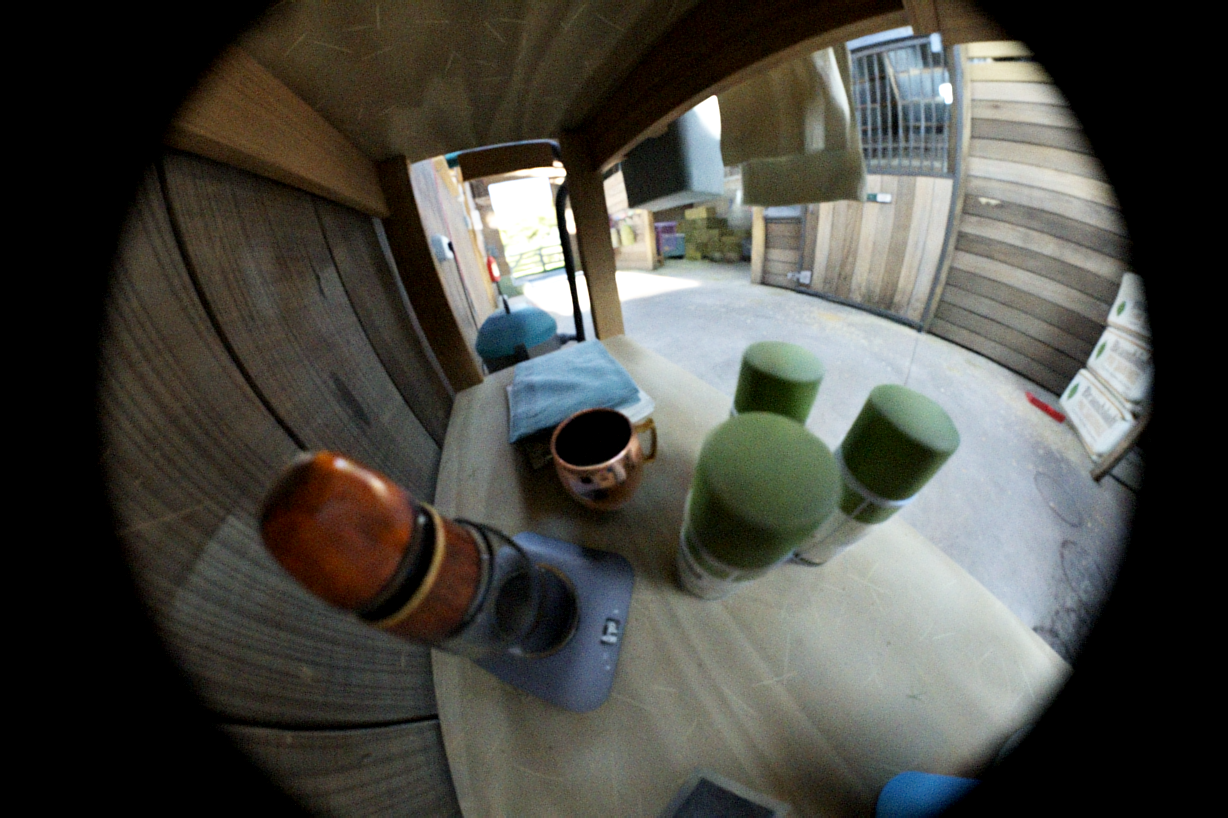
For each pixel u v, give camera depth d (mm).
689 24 90
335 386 158
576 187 425
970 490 259
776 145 167
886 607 92
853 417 613
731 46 88
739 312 1612
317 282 139
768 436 86
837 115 97
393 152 209
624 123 266
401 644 97
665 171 321
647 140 307
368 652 67
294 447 92
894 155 1564
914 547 116
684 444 305
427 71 95
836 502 58
